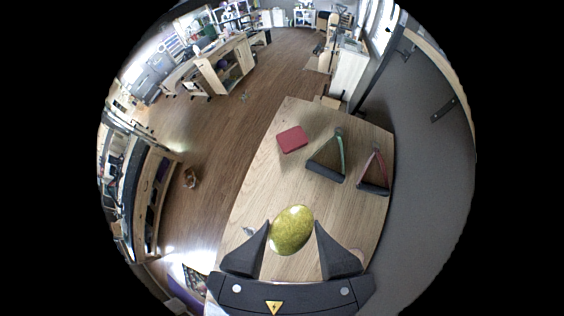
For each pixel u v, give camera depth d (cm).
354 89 117.5
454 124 8.7
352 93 124.4
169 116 176.1
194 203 118.7
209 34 266.7
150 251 74.5
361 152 35.3
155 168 92.4
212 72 114.2
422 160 20.6
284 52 205.7
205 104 168.9
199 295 72.9
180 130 157.3
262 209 32.2
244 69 160.6
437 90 12.9
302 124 39.6
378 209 29.3
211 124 152.4
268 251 28.2
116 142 116.5
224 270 6.3
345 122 39.0
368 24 90.5
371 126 38.1
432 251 7.4
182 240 102.9
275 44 227.2
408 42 19.1
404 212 22.2
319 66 161.3
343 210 30.5
